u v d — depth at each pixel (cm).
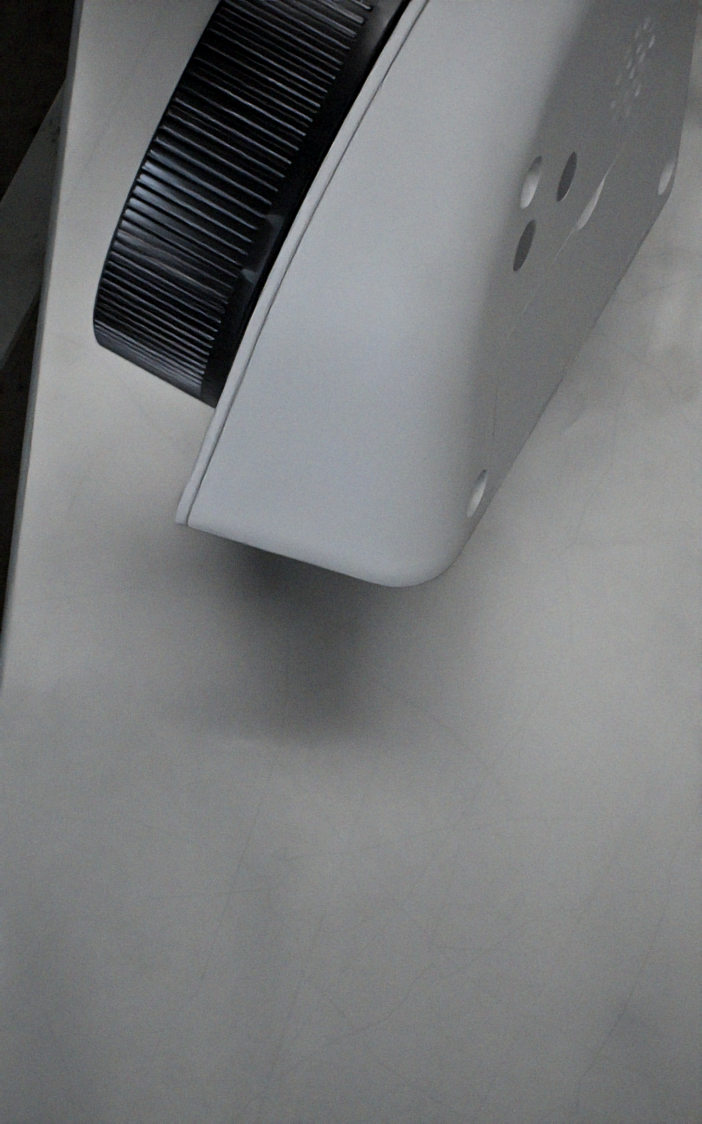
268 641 48.2
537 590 48.2
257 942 48.0
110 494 48.3
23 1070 48.0
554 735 48.1
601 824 48.1
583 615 48.2
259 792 48.1
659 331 48.3
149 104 48.5
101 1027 48.0
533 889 48.0
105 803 48.1
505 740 48.1
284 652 48.2
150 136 48.4
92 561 48.2
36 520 48.3
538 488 48.2
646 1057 47.9
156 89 48.5
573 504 48.2
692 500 48.2
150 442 48.3
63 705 48.2
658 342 48.3
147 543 48.2
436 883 48.0
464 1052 48.0
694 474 48.2
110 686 48.2
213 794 48.1
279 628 48.2
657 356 48.3
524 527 48.2
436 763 48.1
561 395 48.3
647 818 48.1
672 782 48.1
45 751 48.1
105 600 48.2
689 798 48.1
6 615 48.3
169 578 48.2
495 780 48.1
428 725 48.1
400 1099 47.9
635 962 48.0
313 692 48.2
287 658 48.2
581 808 48.1
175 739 48.1
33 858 48.1
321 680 48.2
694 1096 47.9
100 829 48.1
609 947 48.0
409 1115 47.9
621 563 48.2
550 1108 47.9
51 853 48.1
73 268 48.4
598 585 48.2
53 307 48.4
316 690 48.2
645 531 48.2
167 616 48.2
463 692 48.1
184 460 48.3
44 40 137.1
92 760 48.1
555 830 48.1
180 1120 48.0
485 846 48.1
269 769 48.1
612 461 48.2
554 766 48.1
